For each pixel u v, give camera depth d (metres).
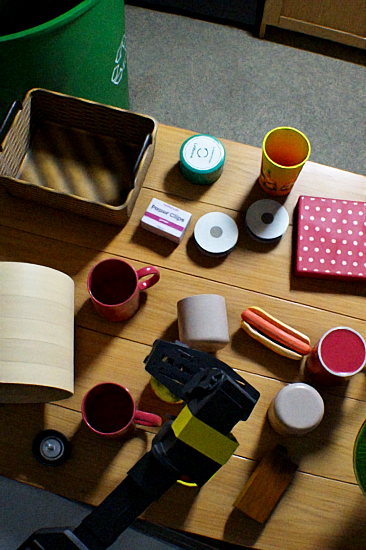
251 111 2.150
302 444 1.070
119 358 1.110
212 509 1.032
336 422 1.084
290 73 2.207
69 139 1.239
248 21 2.203
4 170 1.156
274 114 2.149
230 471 1.053
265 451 1.065
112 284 1.149
